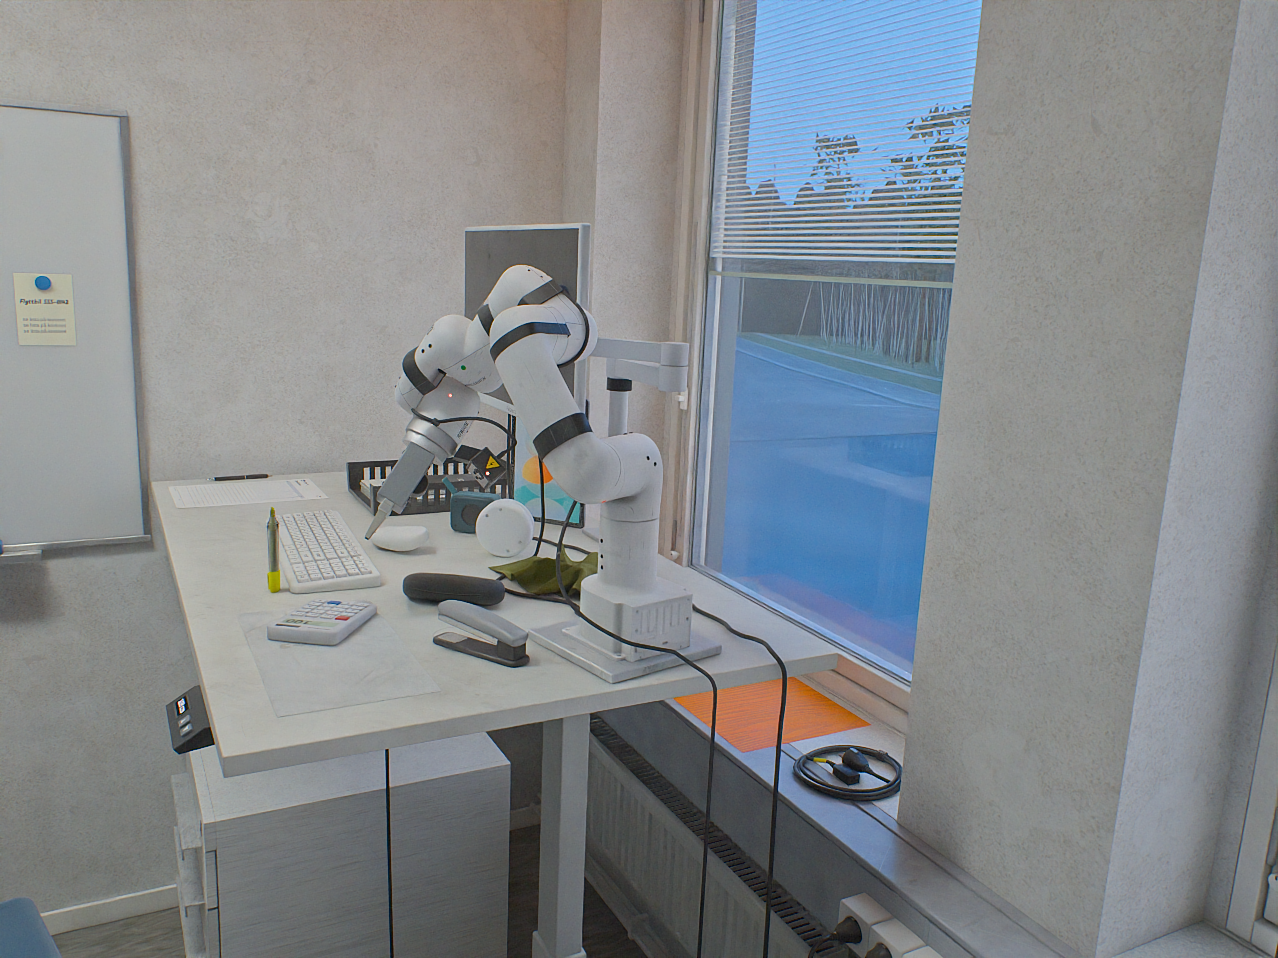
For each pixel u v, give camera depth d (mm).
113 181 2147
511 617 1506
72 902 2414
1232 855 1364
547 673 1307
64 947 2358
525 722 1215
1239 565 1278
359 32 2325
